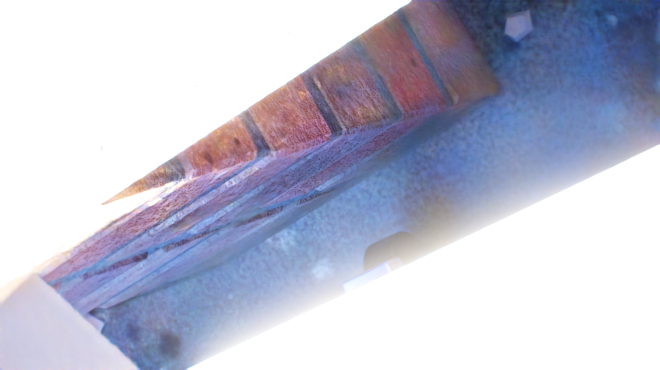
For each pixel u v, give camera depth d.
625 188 0.532
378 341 0.569
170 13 0.440
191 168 0.832
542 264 0.545
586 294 0.541
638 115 1.196
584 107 1.209
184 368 1.356
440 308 0.559
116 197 0.771
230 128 0.880
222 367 0.592
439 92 1.133
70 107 0.454
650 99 1.192
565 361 0.546
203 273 1.306
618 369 0.540
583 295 0.541
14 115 0.461
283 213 1.214
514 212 1.239
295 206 1.210
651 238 0.531
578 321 0.543
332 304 0.574
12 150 0.463
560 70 1.212
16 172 0.463
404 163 1.265
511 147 1.233
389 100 1.067
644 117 1.195
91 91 0.451
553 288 0.544
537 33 1.215
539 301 0.547
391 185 1.271
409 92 1.094
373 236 1.282
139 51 0.445
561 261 0.542
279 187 1.054
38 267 0.835
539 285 0.546
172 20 0.440
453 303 0.558
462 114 1.205
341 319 0.573
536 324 0.548
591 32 1.201
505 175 1.237
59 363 0.076
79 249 0.858
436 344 0.562
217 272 1.334
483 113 1.237
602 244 0.537
